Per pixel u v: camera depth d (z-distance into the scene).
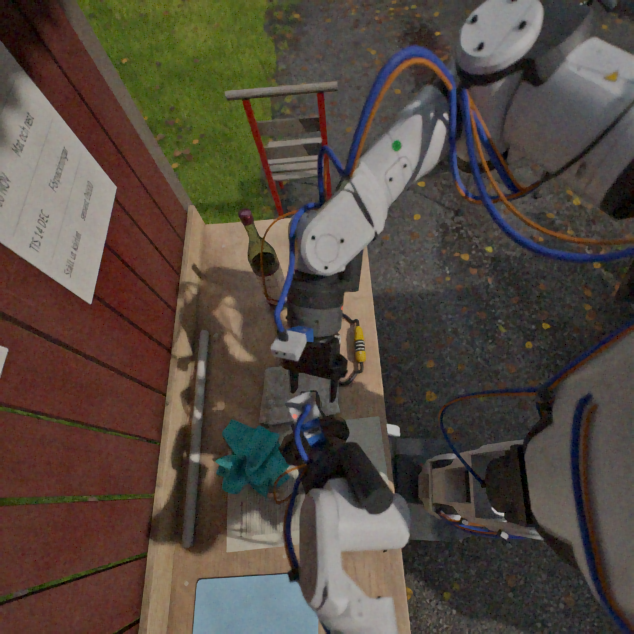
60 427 0.465
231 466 0.710
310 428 0.380
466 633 1.302
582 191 0.299
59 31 0.517
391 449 1.342
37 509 0.423
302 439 0.461
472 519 0.623
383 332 1.754
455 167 0.329
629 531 0.220
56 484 0.452
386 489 0.286
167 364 0.757
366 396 0.798
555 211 1.998
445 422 1.585
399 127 0.332
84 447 0.504
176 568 0.684
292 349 0.358
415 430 1.575
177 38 2.648
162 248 0.773
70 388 0.487
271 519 0.710
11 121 0.424
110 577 0.537
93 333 0.540
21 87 0.442
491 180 0.294
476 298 1.809
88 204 0.547
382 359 1.702
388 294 1.832
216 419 0.788
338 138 2.257
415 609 1.333
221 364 0.836
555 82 0.273
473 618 1.318
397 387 1.645
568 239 0.268
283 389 0.789
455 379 1.656
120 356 0.601
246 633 0.640
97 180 0.572
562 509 0.314
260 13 2.776
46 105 0.479
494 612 1.323
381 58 2.540
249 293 0.905
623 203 0.275
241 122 2.311
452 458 0.862
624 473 0.226
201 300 0.901
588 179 0.286
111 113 0.627
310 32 2.677
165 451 0.695
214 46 2.599
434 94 0.319
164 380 0.739
